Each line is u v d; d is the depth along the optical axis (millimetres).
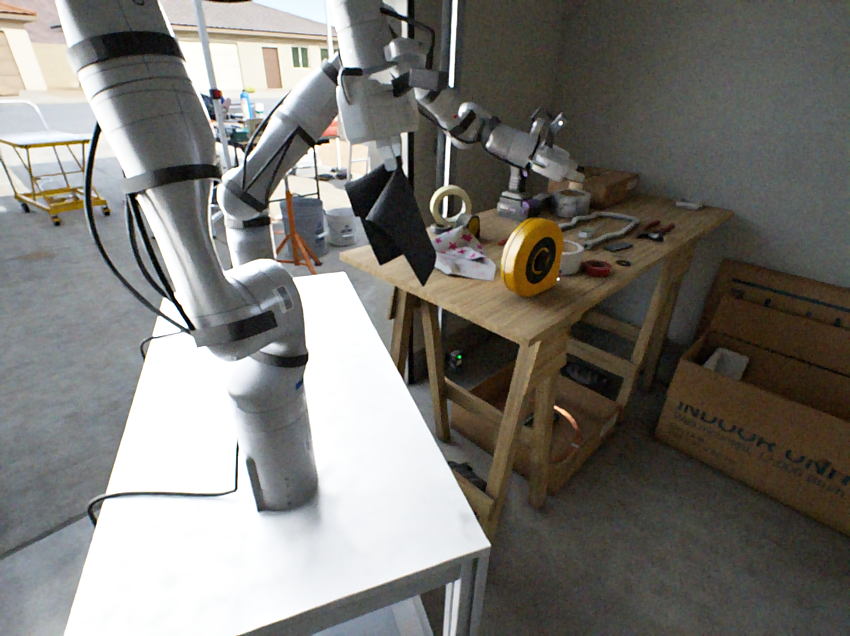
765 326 1551
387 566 542
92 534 1293
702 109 1549
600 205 1501
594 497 1434
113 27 378
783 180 1459
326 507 613
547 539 1303
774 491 1432
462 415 1621
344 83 560
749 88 1444
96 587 515
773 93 1407
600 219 1412
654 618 1121
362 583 524
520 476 1502
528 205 1343
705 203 1635
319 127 893
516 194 1360
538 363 959
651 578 1209
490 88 1627
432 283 967
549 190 1601
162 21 409
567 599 1157
